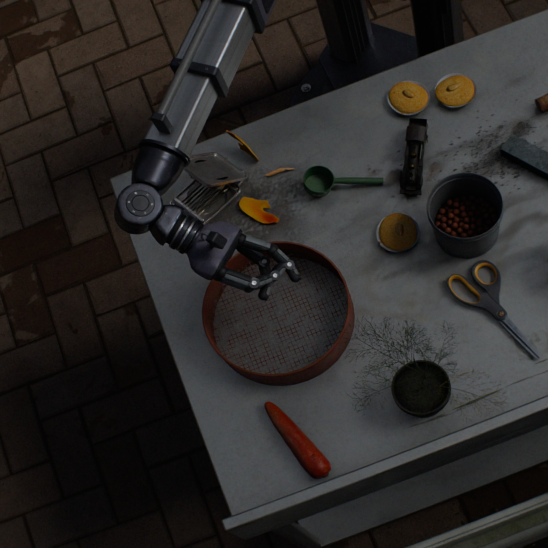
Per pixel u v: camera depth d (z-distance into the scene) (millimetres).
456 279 1847
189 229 1681
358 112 1992
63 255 2961
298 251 1877
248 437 1814
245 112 3017
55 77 3174
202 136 3013
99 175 3027
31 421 2806
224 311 1901
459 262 1856
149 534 2647
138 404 2772
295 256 1892
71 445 2763
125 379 2801
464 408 1655
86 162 3050
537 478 2531
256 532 1761
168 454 2711
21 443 2790
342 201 1935
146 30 3172
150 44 3153
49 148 3093
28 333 2897
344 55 2803
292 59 3049
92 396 2802
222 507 2639
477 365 1788
